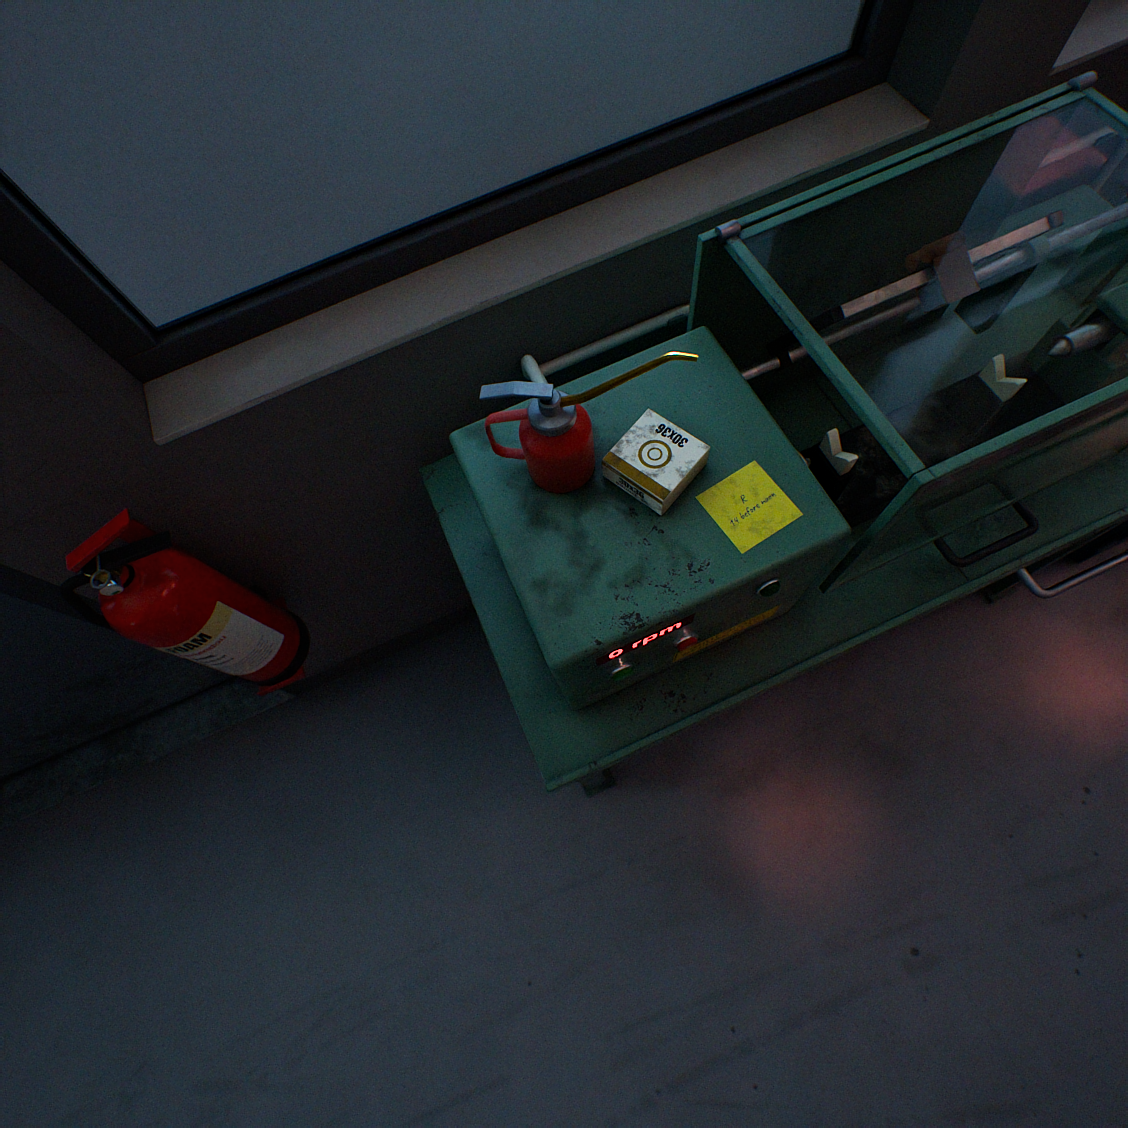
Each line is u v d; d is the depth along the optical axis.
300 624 1.188
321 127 0.679
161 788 1.682
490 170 0.800
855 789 1.503
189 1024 1.461
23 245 0.637
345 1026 1.426
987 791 1.470
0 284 0.622
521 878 1.506
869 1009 1.336
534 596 0.612
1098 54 0.886
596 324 0.945
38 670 1.347
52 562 0.900
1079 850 1.406
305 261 0.802
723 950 1.405
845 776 1.516
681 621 0.623
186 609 0.876
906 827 1.460
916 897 1.404
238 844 1.605
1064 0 0.785
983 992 1.326
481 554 0.933
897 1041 1.310
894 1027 1.319
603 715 0.825
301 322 0.837
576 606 0.603
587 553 0.623
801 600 0.855
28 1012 1.507
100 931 1.559
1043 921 1.363
